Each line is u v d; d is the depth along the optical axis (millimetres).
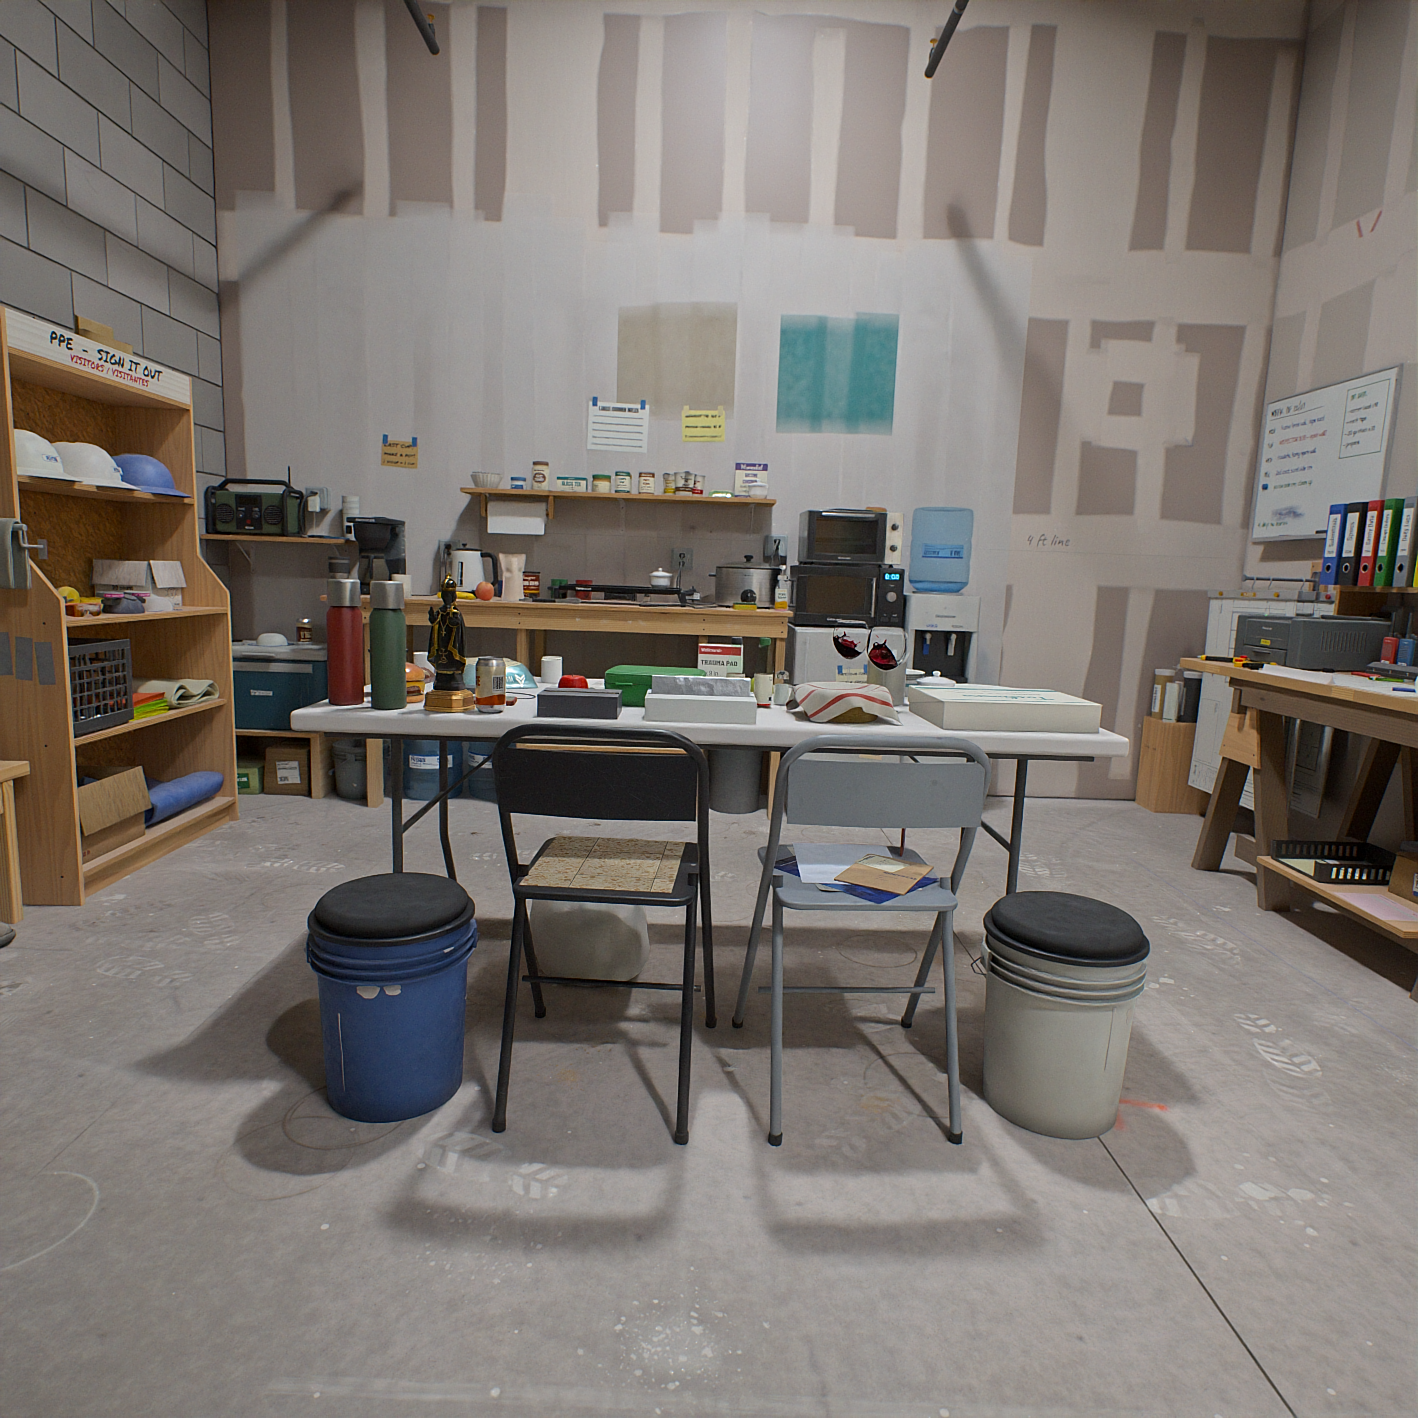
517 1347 1264
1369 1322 1361
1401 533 3057
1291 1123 1864
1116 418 4324
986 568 4416
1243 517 4402
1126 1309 1369
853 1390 1217
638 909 2374
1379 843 3504
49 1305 1306
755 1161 1682
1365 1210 1609
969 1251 1476
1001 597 4438
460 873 3178
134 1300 1320
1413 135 3453
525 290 4198
